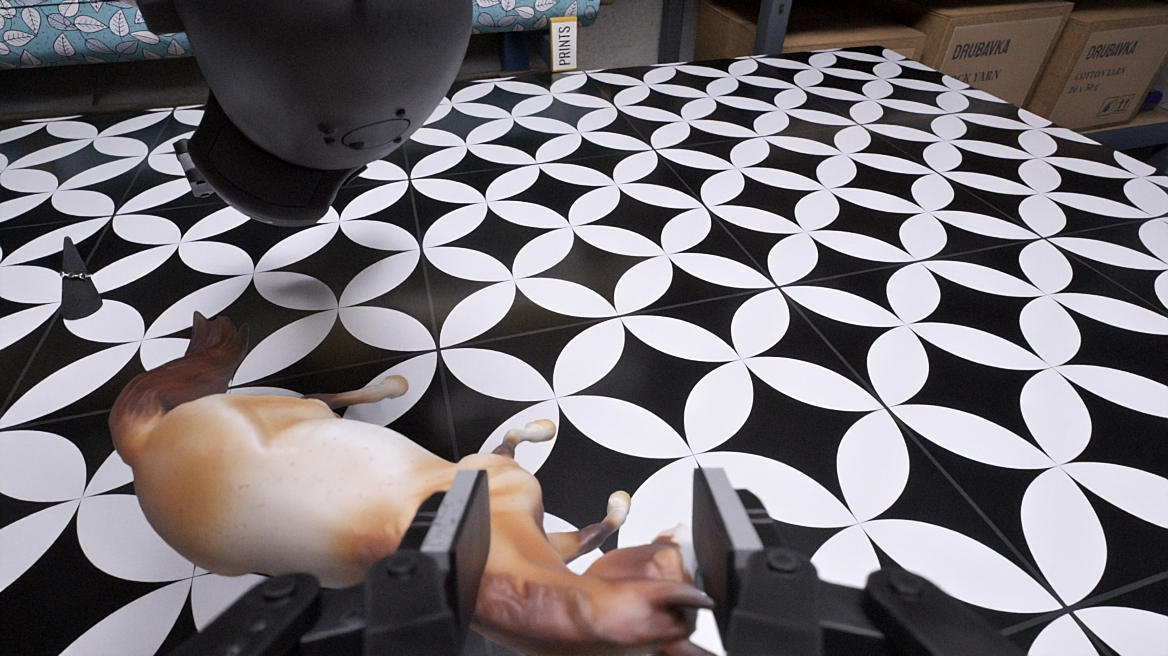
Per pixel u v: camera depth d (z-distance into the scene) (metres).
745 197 0.610
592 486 0.348
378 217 0.574
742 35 1.160
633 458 0.363
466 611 0.123
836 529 0.328
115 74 1.158
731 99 0.817
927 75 0.898
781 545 0.121
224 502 0.170
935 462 0.362
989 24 1.142
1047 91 1.292
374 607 0.097
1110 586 0.305
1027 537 0.325
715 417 0.388
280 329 0.450
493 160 0.670
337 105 0.196
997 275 0.510
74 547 0.317
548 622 0.127
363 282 0.496
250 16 0.172
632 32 1.389
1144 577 0.309
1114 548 0.321
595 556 0.315
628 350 0.436
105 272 0.503
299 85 0.187
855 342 0.444
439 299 0.479
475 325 0.455
